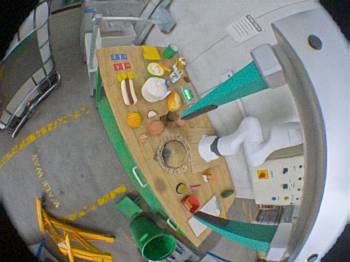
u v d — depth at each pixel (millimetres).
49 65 504
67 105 928
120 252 842
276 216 2838
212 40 612
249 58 518
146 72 638
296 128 319
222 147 624
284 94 458
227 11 428
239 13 392
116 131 1073
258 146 466
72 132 942
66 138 886
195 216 82
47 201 537
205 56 705
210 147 686
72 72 970
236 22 441
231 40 532
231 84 56
